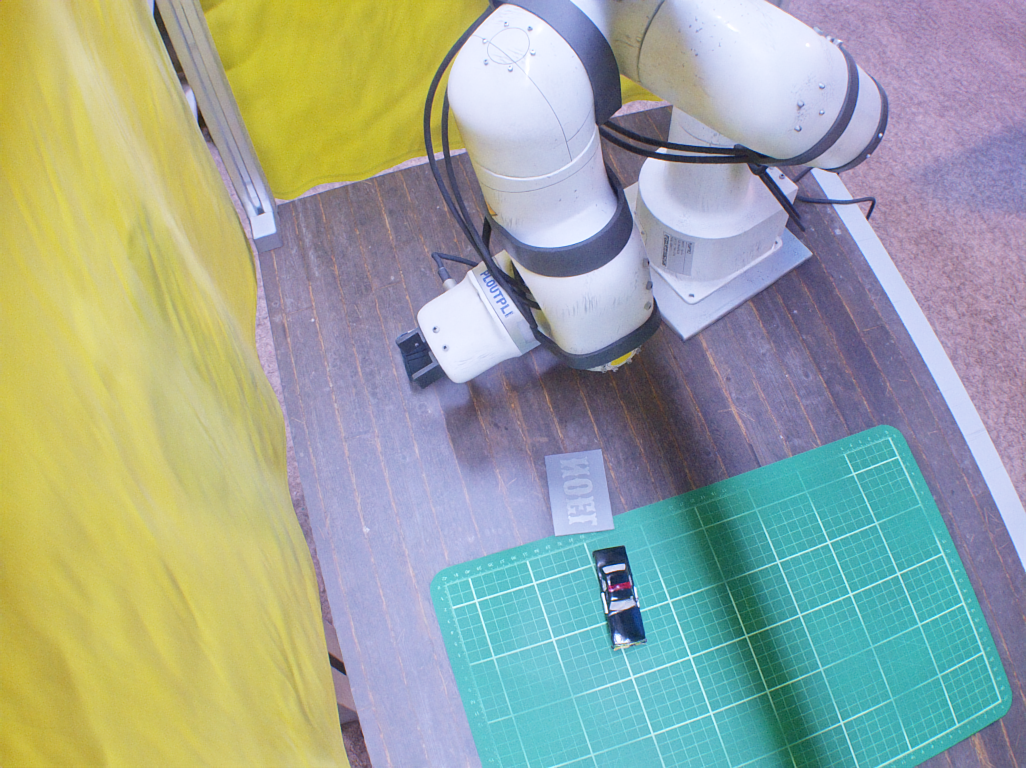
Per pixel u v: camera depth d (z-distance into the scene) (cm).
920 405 75.5
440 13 75.0
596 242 50.2
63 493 27.5
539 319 63.6
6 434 24.1
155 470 38.8
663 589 68.7
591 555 70.4
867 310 80.5
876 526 70.1
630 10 42.1
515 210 50.9
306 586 66.1
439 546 71.6
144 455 37.8
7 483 23.5
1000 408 151.3
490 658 66.8
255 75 73.8
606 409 76.8
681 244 76.6
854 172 179.5
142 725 28.3
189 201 64.8
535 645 67.1
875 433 74.1
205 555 42.7
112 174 42.2
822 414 75.6
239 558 49.4
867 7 208.6
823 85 40.9
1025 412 150.6
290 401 78.5
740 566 69.3
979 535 69.2
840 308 80.7
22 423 25.5
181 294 52.5
